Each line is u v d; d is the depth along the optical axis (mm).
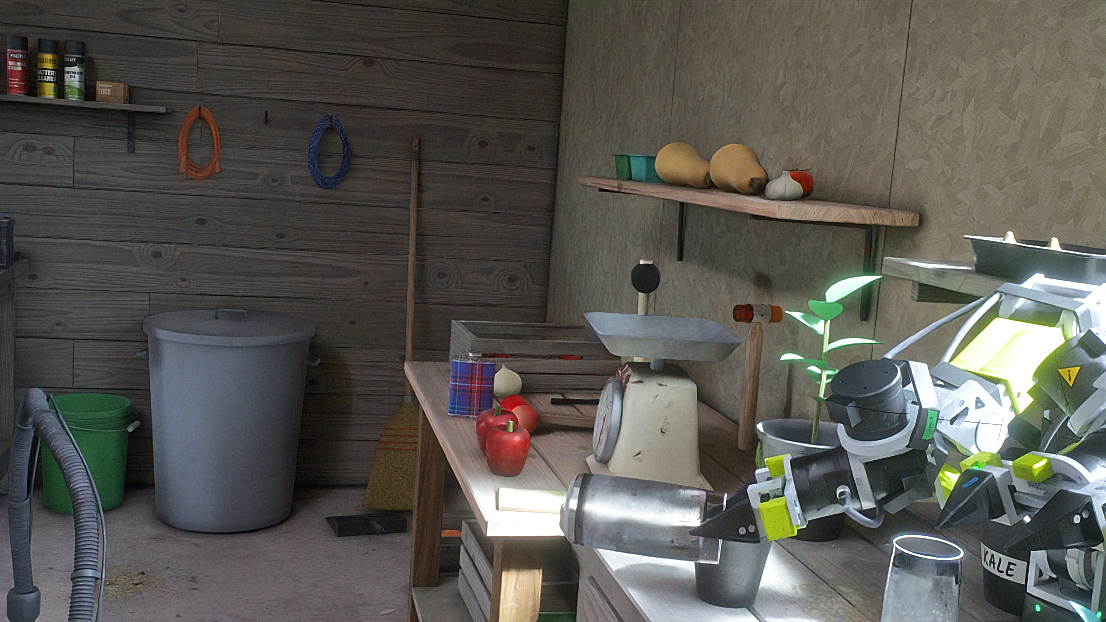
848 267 2117
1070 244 1449
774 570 1361
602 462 2035
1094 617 976
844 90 2159
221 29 4081
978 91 1738
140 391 4209
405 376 4214
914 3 1928
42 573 3390
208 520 3801
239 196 4184
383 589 3460
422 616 2823
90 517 1602
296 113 4185
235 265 4217
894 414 911
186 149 4070
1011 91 1659
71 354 4133
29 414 1710
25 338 4089
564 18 4357
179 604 3242
